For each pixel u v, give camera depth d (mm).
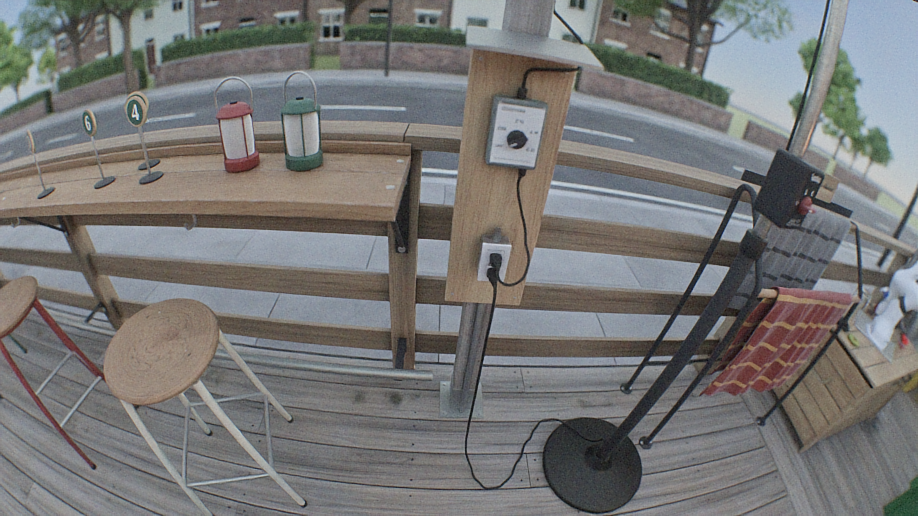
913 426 1226
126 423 1035
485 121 720
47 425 846
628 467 1215
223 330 1367
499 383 1557
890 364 978
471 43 532
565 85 672
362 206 657
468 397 1372
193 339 668
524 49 546
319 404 1351
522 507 1114
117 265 1117
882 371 939
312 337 1397
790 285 1126
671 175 950
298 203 644
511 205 848
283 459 1131
